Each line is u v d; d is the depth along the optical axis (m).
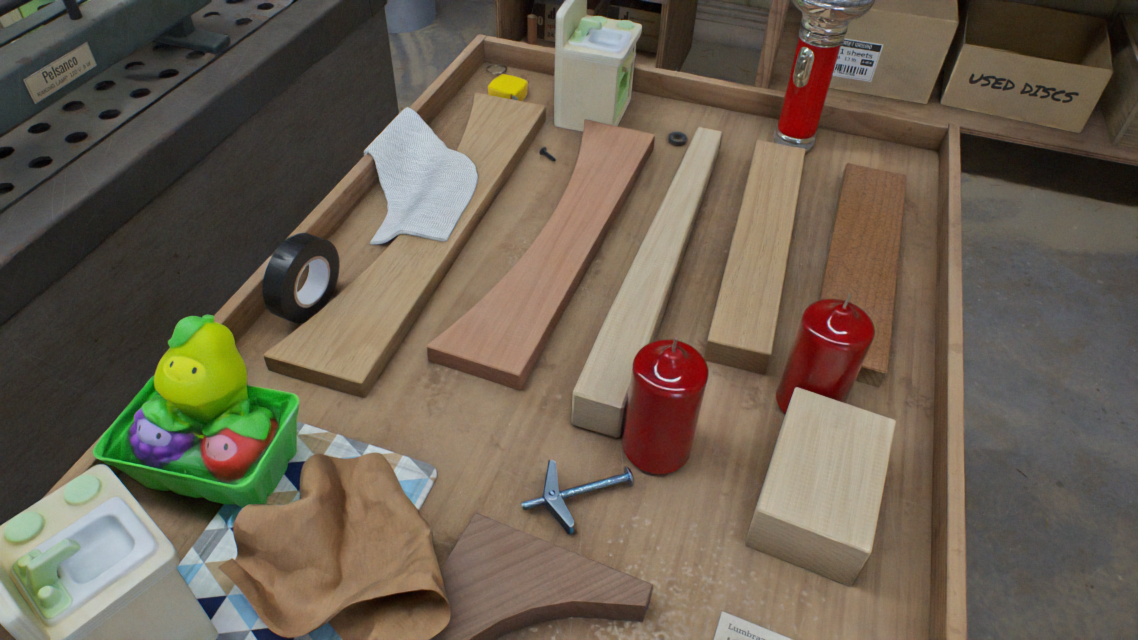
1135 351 1.724
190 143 0.725
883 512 0.548
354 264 0.715
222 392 0.504
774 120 0.906
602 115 0.857
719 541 0.530
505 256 0.728
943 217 0.758
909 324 0.679
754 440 0.589
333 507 0.500
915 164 0.850
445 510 0.541
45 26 0.679
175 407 0.527
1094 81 1.867
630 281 0.655
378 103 1.037
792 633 0.487
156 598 0.414
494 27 2.738
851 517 0.494
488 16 2.798
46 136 0.690
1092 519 1.426
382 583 0.460
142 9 0.735
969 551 1.376
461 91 0.934
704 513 0.544
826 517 0.494
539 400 0.611
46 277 0.614
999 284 1.866
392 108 1.076
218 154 0.770
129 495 0.433
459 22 2.759
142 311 0.726
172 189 0.724
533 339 0.630
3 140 0.684
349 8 0.913
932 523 0.540
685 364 0.509
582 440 0.585
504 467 0.567
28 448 0.643
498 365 0.610
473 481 0.558
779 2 1.905
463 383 0.621
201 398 0.497
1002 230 2.011
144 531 0.414
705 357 0.640
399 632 0.450
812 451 0.529
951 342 0.624
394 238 0.742
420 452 0.574
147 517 0.424
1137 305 1.827
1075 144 1.921
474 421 0.595
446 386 0.618
